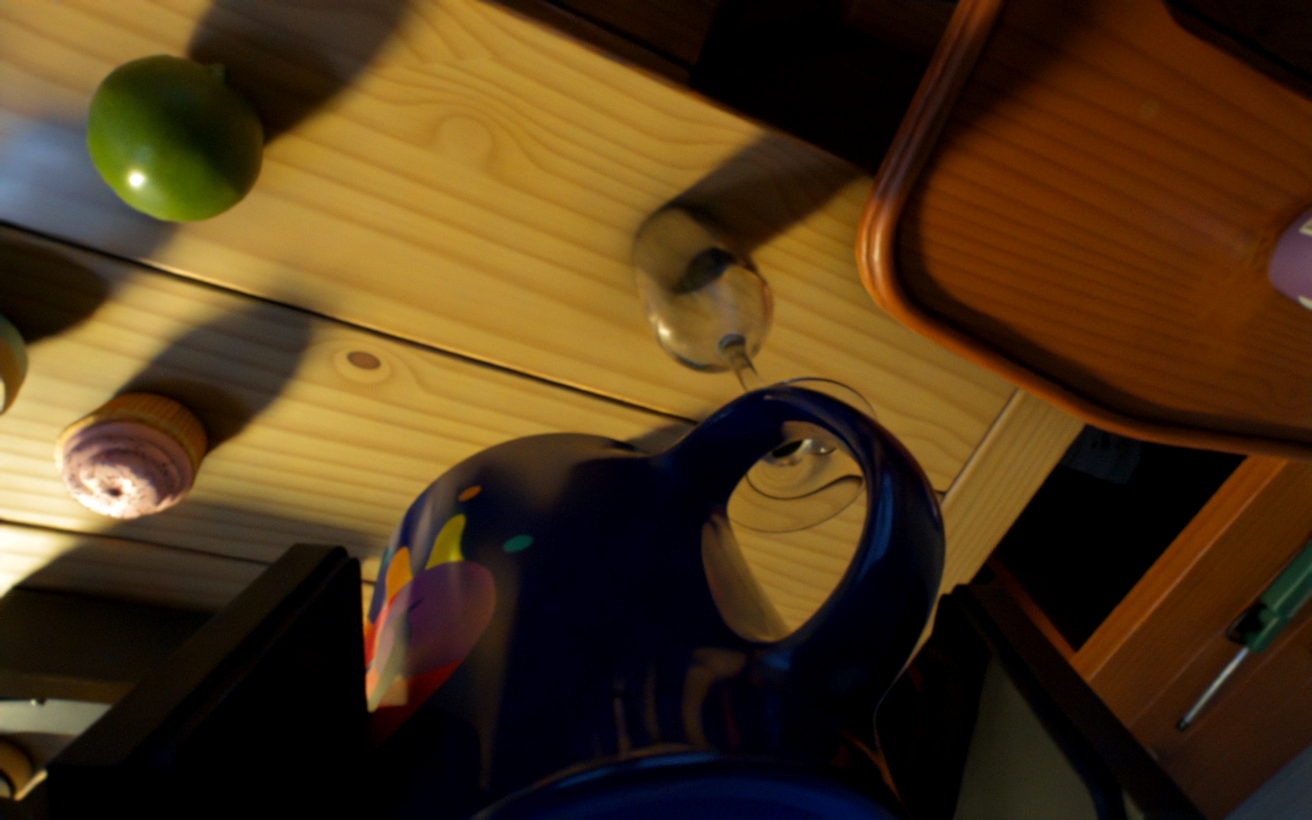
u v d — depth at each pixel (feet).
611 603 0.325
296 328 1.311
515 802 0.231
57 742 1.677
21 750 1.669
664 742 0.248
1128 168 1.353
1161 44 1.249
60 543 1.434
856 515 1.783
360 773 0.286
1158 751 3.008
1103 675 2.666
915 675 3.531
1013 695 0.246
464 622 0.332
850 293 1.481
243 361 1.322
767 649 0.304
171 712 0.197
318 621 0.266
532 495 0.434
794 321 1.489
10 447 1.323
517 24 1.140
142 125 0.942
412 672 0.319
